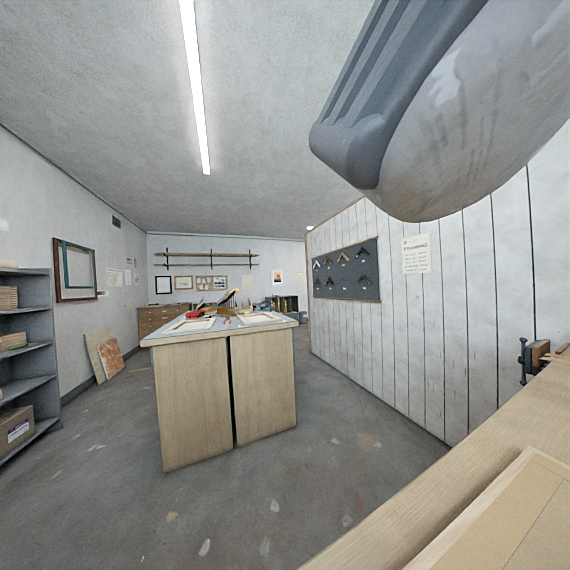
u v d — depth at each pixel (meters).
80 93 1.087
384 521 0.171
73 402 1.645
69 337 1.732
